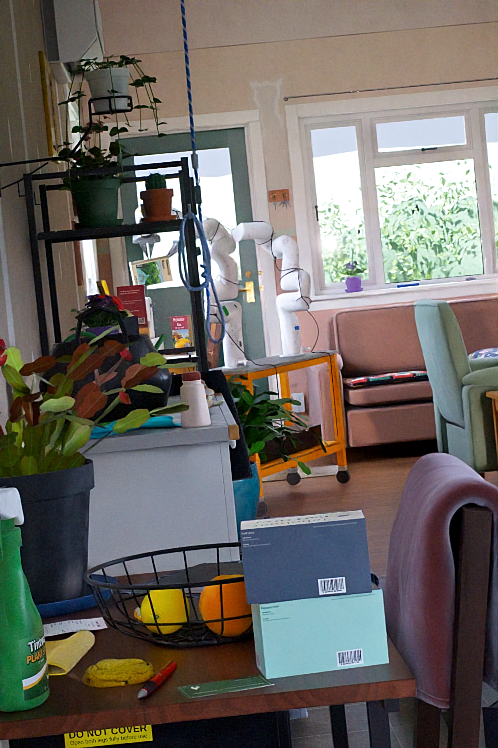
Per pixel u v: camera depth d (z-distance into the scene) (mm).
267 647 1908
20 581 1885
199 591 2433
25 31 6004
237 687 1879
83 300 8401
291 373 11061
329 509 8501
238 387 5502
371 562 6954
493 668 2259
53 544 2398
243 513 5296
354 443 10177
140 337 4029
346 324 10705
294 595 1911
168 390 4047
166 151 10949
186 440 3650
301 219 10993
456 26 10986
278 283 11025
